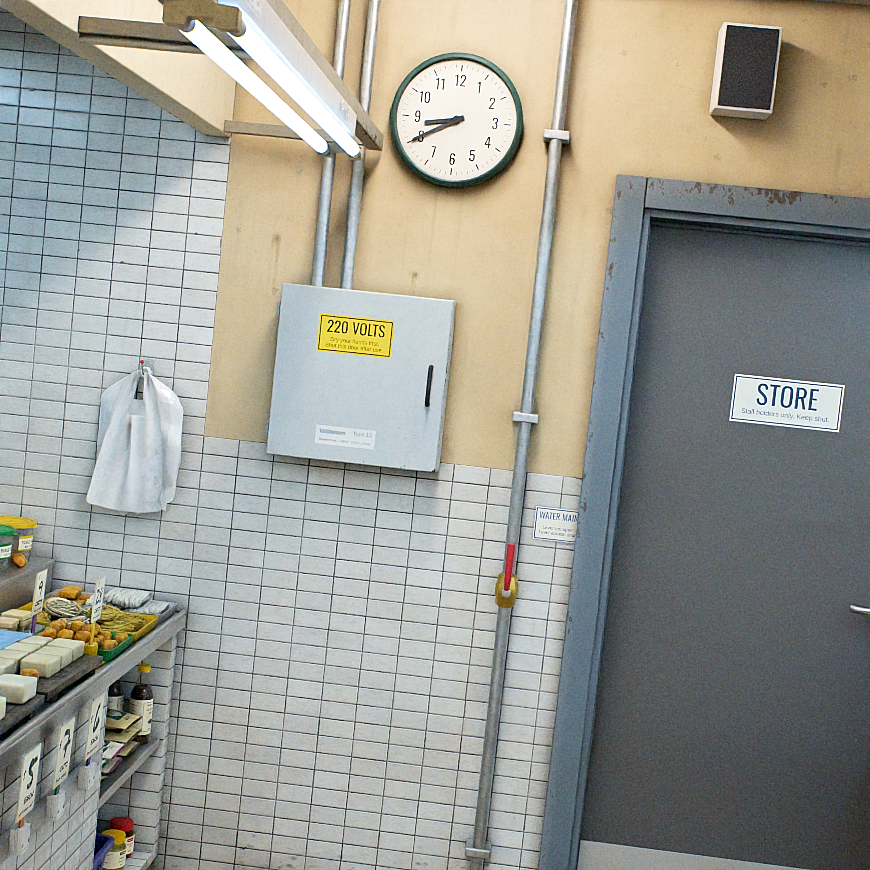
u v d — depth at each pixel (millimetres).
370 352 3553
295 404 3578
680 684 3778
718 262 3694
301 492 3715
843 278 3672
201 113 3345
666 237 3700
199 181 3679
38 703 2697
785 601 3741
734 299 3697
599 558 3638
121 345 3725
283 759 3768
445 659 3716
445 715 3726
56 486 3765
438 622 3710
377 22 3579
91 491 3644
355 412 3567
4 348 3750
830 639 3739
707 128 3570
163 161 3683
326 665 3741
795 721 3761
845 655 3738
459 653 3712
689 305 3707
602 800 3815
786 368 3699
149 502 3654
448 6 3599
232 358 3705
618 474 3635
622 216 3574
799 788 3772
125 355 3726
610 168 3596
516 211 3622
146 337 3718
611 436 3614
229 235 3683
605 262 3613
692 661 3771
